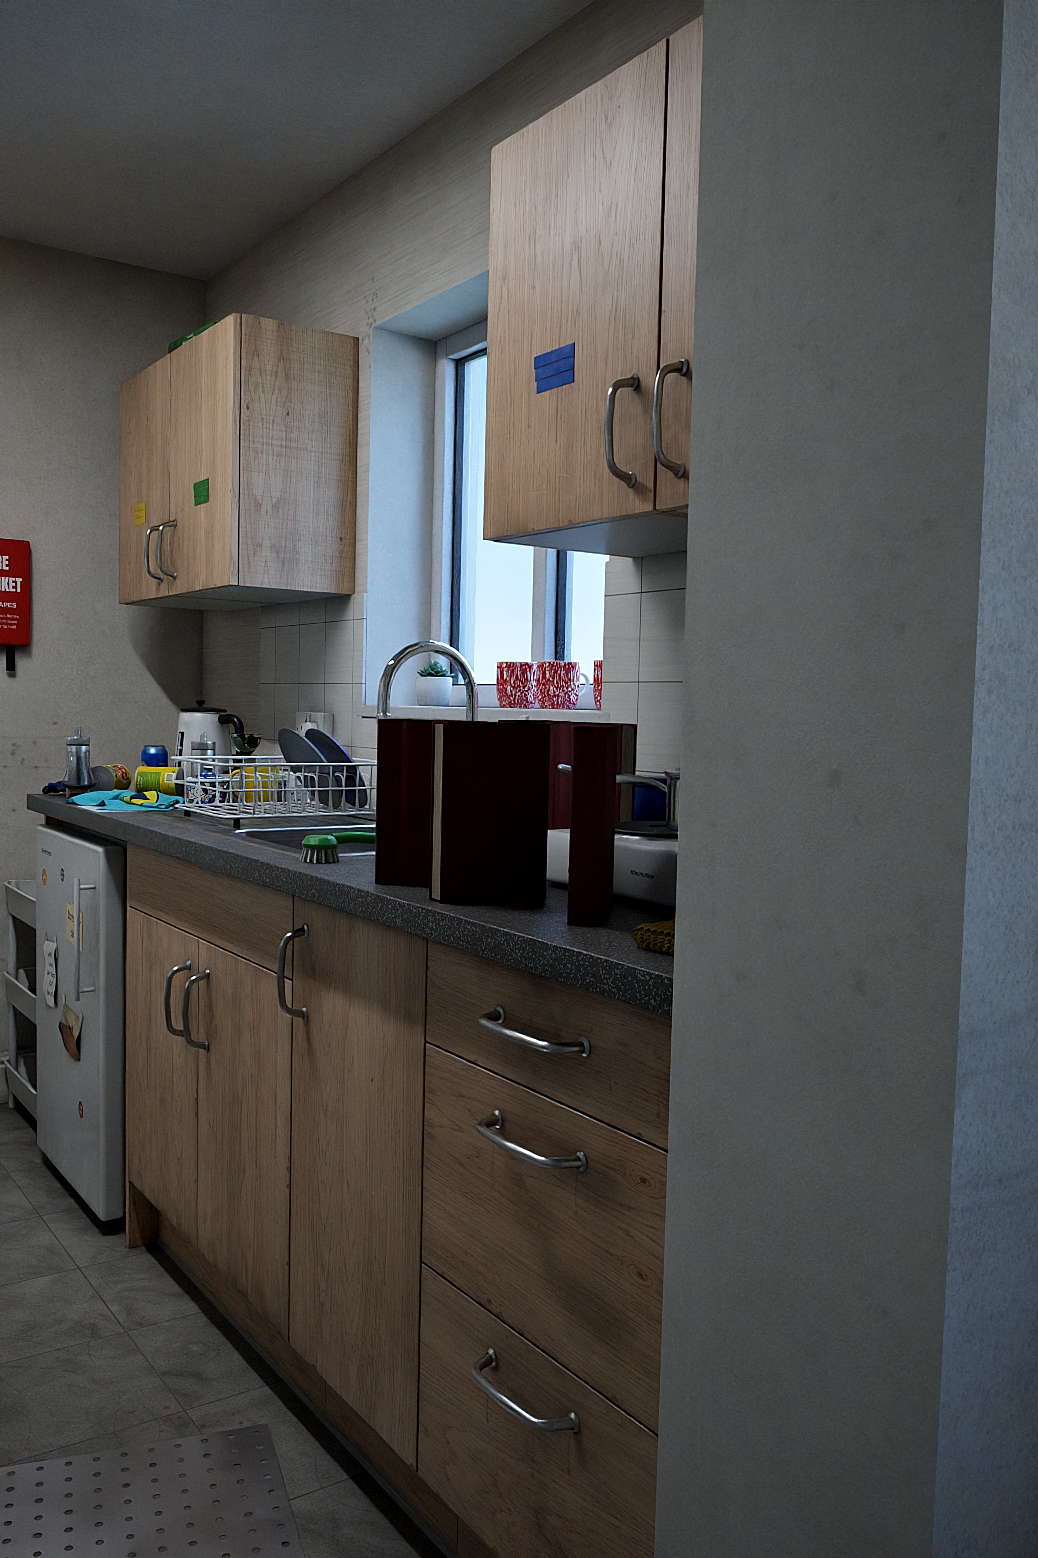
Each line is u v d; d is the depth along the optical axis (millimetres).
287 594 3020
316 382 2890
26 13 2286
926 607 901
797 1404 1015
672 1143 1136
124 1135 2697
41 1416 2004
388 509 2949
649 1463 1246
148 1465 1881
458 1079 1531
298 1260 1922
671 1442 1143
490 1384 1409
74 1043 2801
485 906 1526
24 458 3477
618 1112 1278
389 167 2815
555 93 2302
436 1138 1576
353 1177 1766
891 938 931
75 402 3545
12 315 3434
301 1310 1917
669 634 2057
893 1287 934
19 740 3519
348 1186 1779
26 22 2316
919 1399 916
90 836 2809
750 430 1041
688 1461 1124
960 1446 920
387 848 1683
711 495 1081
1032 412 887
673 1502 1142
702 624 1093
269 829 2372
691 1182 1115
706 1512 1106
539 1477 1403
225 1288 2348
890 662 928
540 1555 1404
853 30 946
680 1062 1125
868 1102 951
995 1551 956
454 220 2594
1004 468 873
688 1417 1123
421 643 2298
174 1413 2023
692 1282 1116
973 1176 907
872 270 935
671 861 1501
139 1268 2538
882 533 932
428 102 2595
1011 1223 938
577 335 1752
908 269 909
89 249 3494
